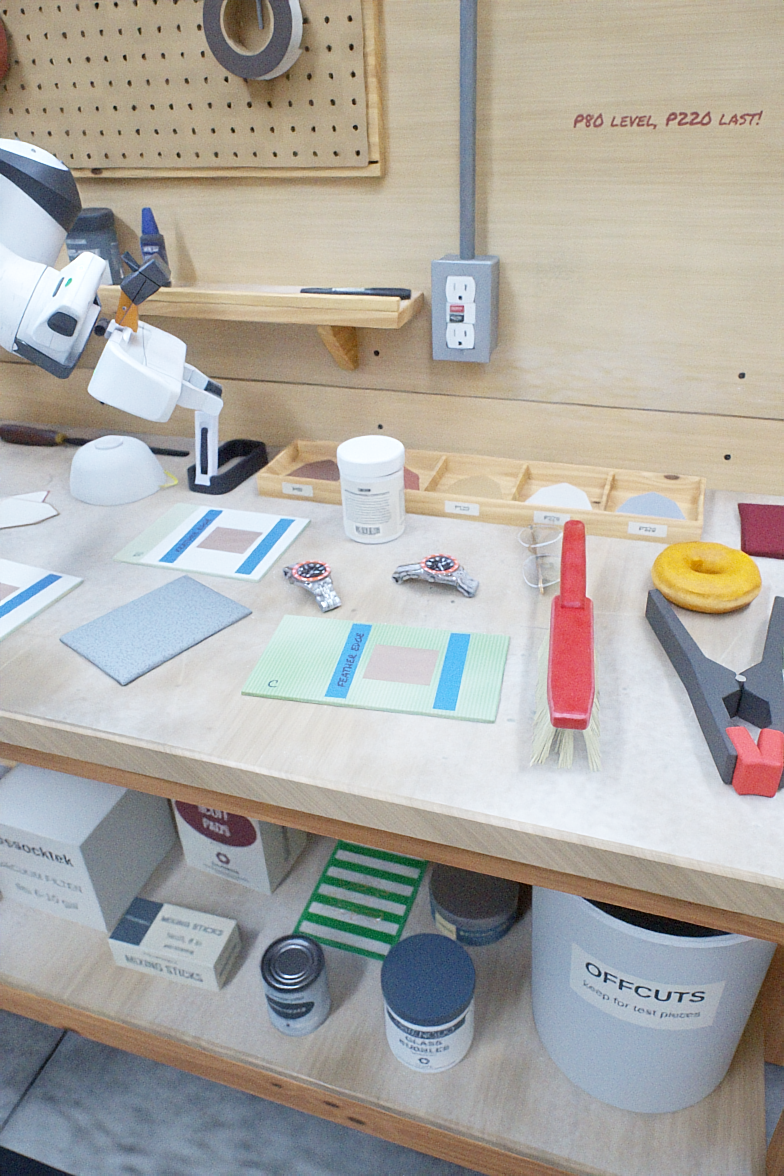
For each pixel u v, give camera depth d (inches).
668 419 40.54
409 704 28.37
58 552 38.55
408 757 26.54
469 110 35.40
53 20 39.29
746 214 35.24
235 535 38.80
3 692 30.10
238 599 34.63
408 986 41.97
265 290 42.51
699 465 41.20
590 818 24.17
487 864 28.45
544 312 39.84
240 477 43.71
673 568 32.61
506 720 27.81
